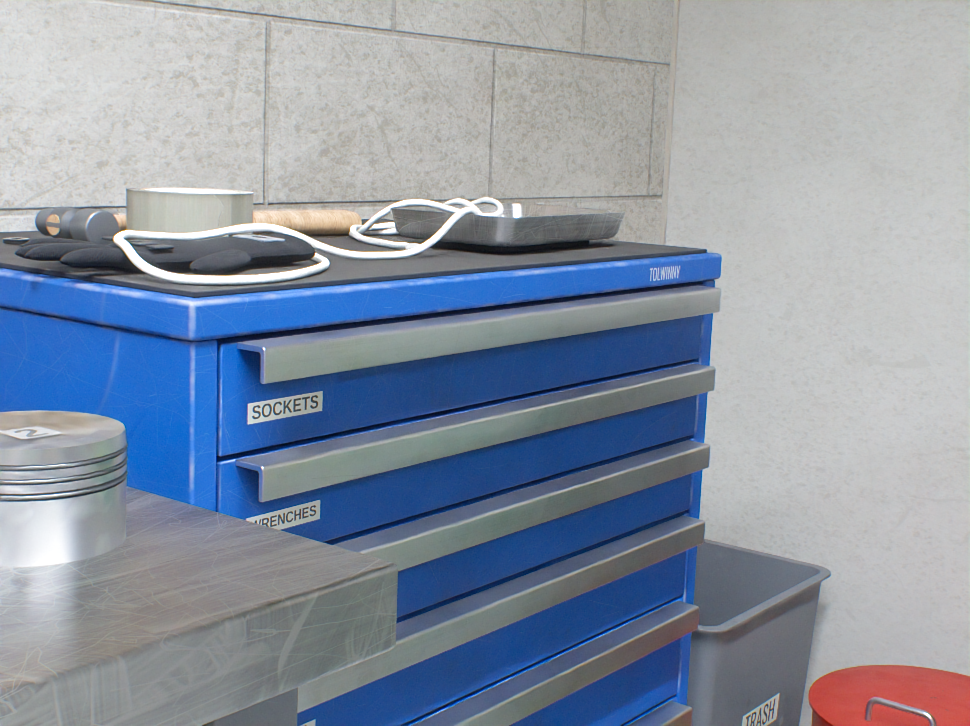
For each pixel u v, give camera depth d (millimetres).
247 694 549
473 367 1115
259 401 934
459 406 1107
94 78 1355
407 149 1729
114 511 614
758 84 2113
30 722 469
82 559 600
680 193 2213
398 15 1684
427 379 1071
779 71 2090
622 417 1306
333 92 1614
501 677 1203
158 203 1126
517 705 1181
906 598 2054
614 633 1336
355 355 964
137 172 1410
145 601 552
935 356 1990
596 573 1255
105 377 939
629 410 1263
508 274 1130
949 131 1945
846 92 2030
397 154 1715
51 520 589
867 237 2033
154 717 513
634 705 1396
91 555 604
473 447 1085
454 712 1140
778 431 2152
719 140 2162
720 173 2167
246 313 909
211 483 909
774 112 2102
